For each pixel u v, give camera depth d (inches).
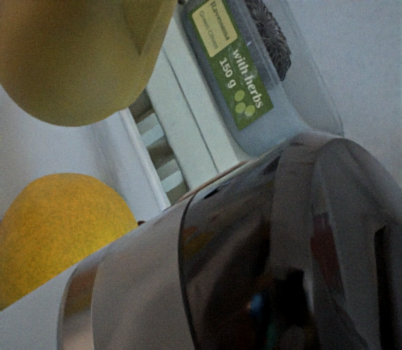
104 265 8.95
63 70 5.12
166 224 8.81
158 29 5.30
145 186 30.26
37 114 5.30
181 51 31.10
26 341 8.91
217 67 30.70
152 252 8.60
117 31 5.17
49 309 8.99
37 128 26.85
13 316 9.37
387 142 32.92
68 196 21.52
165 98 31.37
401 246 9.10
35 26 5.11
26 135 26.28
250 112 30.18
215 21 30.71
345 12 33.49
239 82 30.35
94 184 22.09
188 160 31.06
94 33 5.11
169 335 8.07
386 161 32.93
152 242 8.71
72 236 20.91
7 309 9.72
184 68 31.06
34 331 8.92
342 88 33.50
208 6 30.82
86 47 5.11
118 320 8.39
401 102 32.76
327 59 33.71
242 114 30.31
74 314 8.72
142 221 27.37
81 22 5.09
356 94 33.32
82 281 8.98
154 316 8.20
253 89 30.13
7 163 25.03
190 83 30.97
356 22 33.35
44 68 5.12
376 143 33.06
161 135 31.83
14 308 9.55
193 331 8.04
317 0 33.86
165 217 8.97
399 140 32.77
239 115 30.36
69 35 5.09
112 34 5.16
